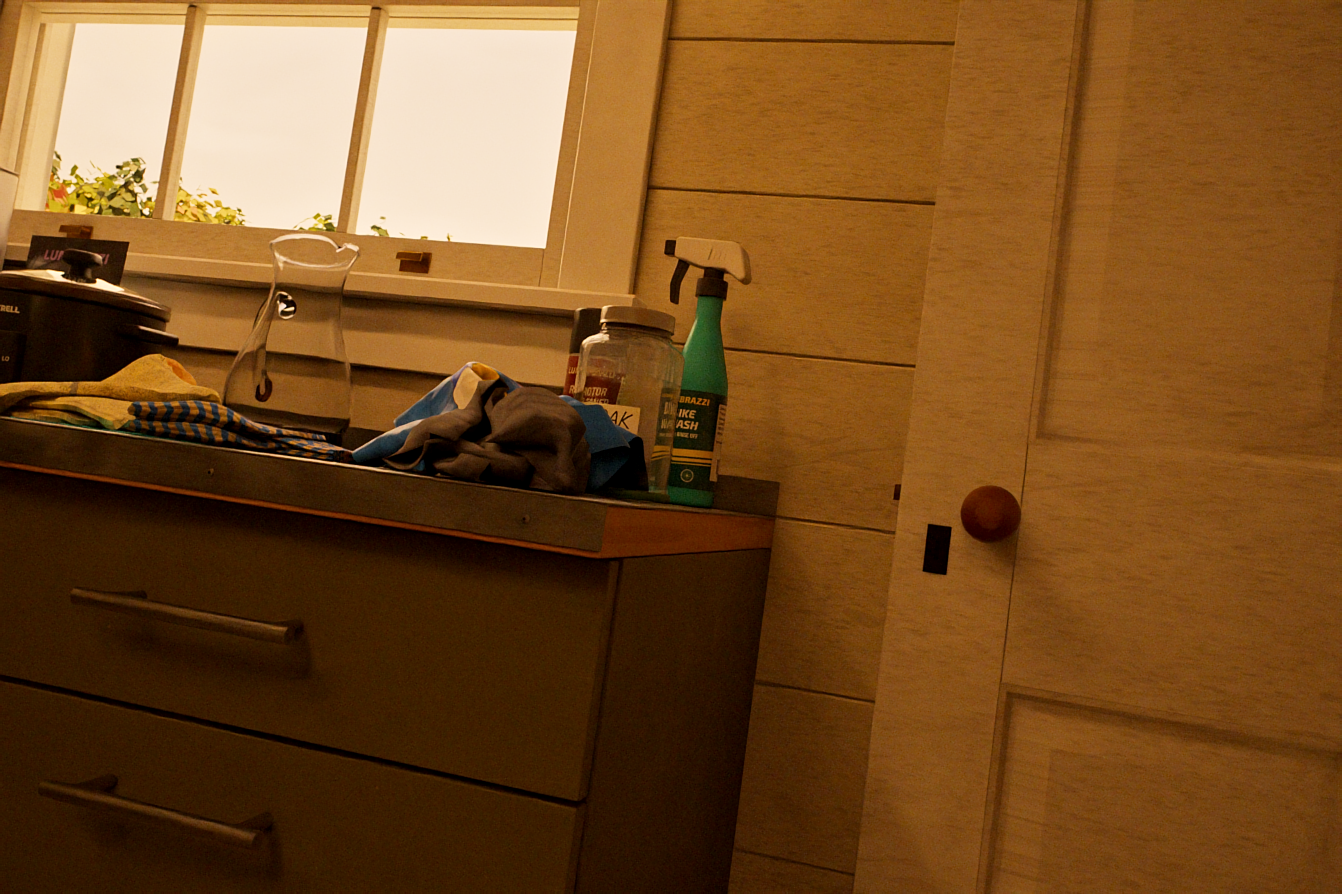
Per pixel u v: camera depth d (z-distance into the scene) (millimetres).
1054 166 1016
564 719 676
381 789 703
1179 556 953
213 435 763
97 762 762
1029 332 1008
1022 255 1017
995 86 1040
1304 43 966
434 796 693
